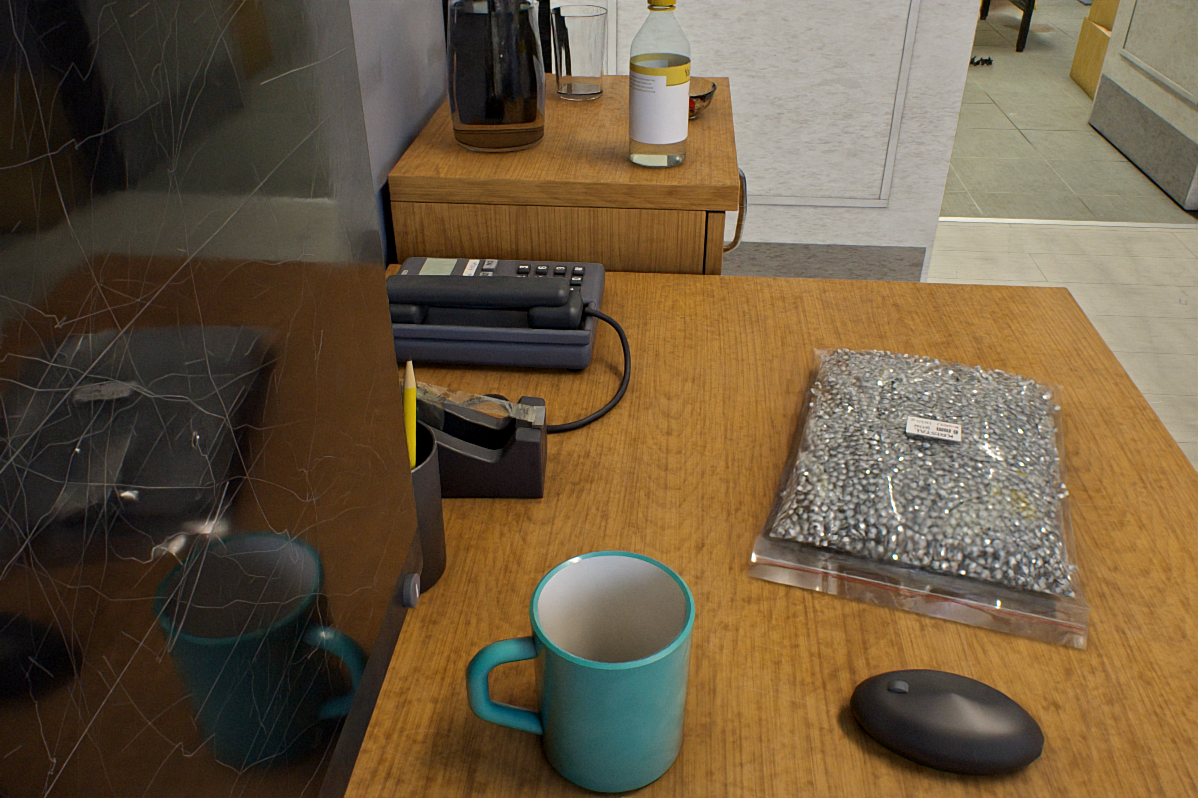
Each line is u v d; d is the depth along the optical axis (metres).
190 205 0.235
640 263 1.021
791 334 0.899
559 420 0.780
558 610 0.508
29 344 0.179
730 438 0.759
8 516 0.175
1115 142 3.628
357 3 0.930
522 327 0.848
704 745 0.521
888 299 0.958
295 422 0.307
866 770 0.508
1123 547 0.653
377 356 0.389
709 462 0.733
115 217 0.204
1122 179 3.363
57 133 0.184
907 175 2.309
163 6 0.219
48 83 0.181
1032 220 3.054
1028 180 3.355
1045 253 2.851
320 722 0.342
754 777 0.504
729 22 2.158
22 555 0.179
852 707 0.527
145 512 0.221
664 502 0.693
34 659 0.184
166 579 0.231
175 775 0.240
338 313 0.342
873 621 0.597
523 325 0.851
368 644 0.394
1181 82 3.167
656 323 0.917
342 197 0.341
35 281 0.179
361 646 0.385
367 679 0.397
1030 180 3.355
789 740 0.524
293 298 0.301
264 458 0.285
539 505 0.691
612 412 0.790
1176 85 3.190
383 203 1.038
